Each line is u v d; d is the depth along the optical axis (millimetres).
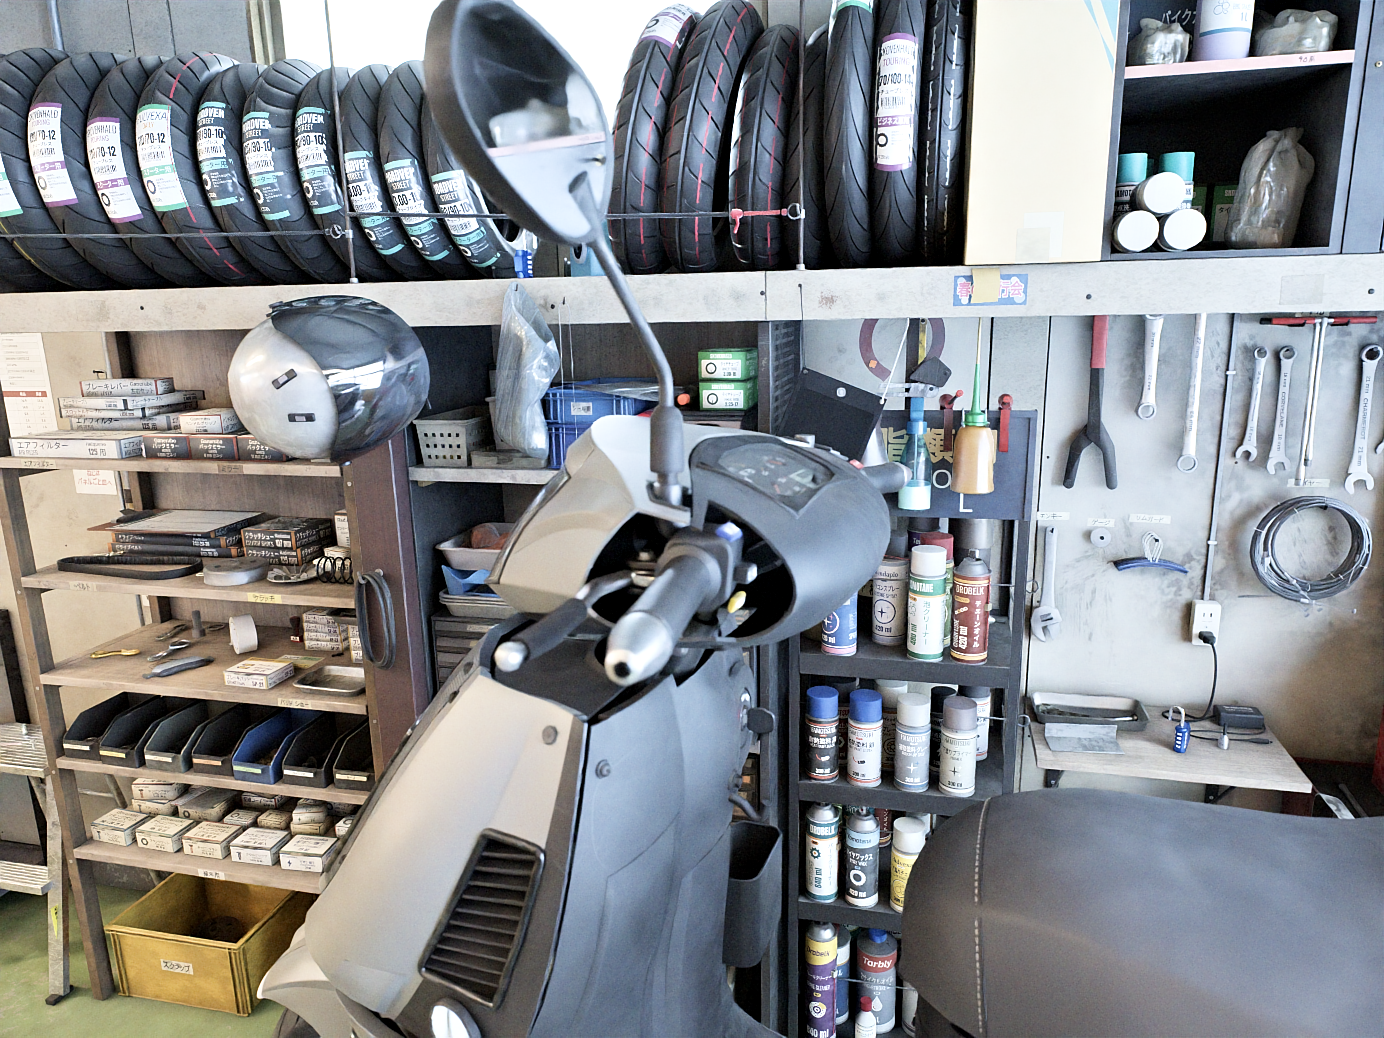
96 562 2199
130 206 1788
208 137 1727
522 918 741
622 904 755
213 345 2311
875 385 1957
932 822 2082
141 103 1744
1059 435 1892
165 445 1963
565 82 515
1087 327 1834
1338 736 1893
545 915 733
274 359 1440
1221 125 1695
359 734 2134
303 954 1125
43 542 2601
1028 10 1337
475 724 775
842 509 765
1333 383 1753
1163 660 1942
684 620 552
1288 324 1721
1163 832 761
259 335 1472
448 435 1918
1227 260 1367
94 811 2790
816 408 1551
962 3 1390
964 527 1828
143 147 1733
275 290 1756
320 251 1819
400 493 1796
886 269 1484
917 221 1520
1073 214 1382
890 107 1378
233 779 2096
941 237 1513
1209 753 1758
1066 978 680
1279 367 1769
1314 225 1391
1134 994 652
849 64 1380
